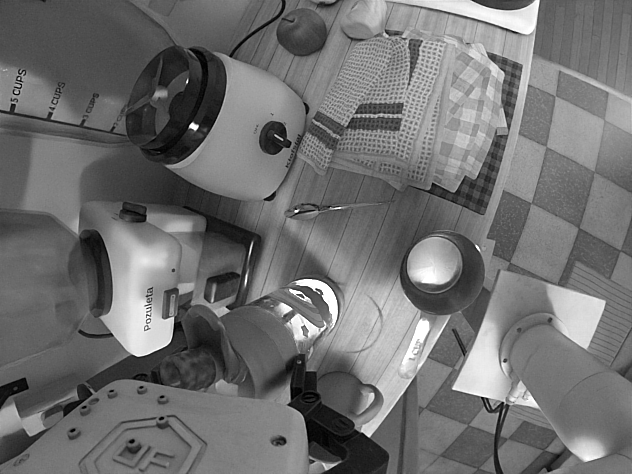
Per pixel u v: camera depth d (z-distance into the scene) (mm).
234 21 345
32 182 191
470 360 318
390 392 278
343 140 253
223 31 340
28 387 220
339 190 290
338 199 291
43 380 248
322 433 93
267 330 147
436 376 1069
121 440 53
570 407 134
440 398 1060
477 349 313
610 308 696
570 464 636
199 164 208
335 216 294
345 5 265
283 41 251
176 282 203
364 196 279
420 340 211
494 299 303
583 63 656
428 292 257
